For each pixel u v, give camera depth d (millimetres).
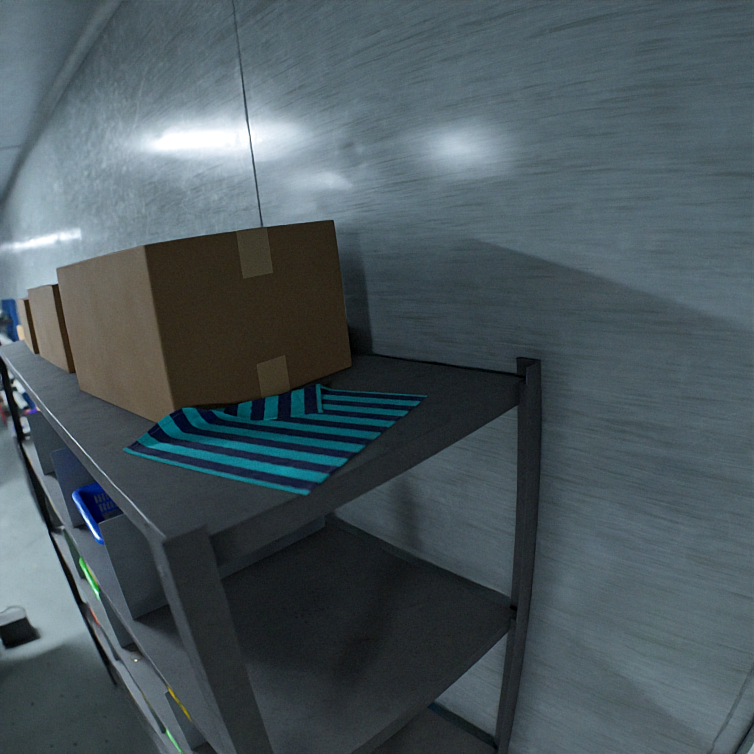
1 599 2842
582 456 614
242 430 581
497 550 765
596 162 507
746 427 432
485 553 787
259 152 1001
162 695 1065
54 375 1041
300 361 720
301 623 770
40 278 3414
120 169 1642
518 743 802
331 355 759
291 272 696
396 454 485
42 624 2610
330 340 756
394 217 774
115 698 2058
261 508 405
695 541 498
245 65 963
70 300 796
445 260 720
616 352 548
